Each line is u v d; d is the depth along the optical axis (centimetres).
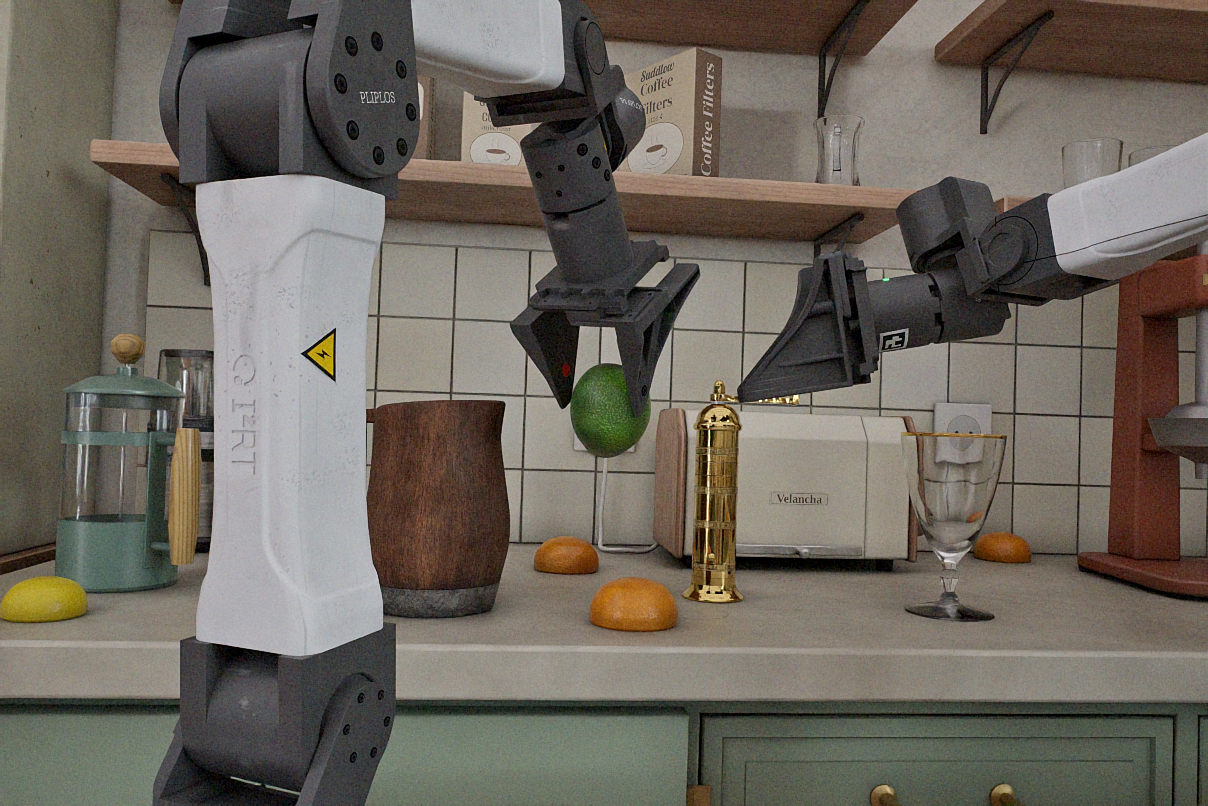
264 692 38.4
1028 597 95.6
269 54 37.3
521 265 126.8
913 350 132.0
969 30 123.9
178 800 38.7
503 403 78.7
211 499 108.1
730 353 129.4
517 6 53.3
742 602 87.4
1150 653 72.1
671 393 128.6
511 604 82.7
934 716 74.9
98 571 81.4
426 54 46.7
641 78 119.8
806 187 110.3
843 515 108.8
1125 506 114.8
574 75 58.7
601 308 65.9
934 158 135.5
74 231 113.2
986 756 75.3
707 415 88.2
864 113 134.6
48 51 105.6
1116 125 138.5
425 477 75.2
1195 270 103.0
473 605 77.1
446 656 66.6
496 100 60.7
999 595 96.3
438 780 68.5
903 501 109.6
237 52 38.3
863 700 69.7
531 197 111.7
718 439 87.7
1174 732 77.0
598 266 66.7
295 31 38.0
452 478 75.6
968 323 70.6
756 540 107.7
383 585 75.8
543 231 129.6
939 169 135.5
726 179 109.4
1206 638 77.9
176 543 80.9
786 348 70.8
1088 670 71.4
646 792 70.0
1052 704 75.8
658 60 131.7
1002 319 70.7
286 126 36.7
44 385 107.4
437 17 46.2
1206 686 72.3
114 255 123.8
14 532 102.0
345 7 36.7
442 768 68.5
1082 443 134.2
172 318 122.0
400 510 75.0
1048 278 62.9
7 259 98.7
